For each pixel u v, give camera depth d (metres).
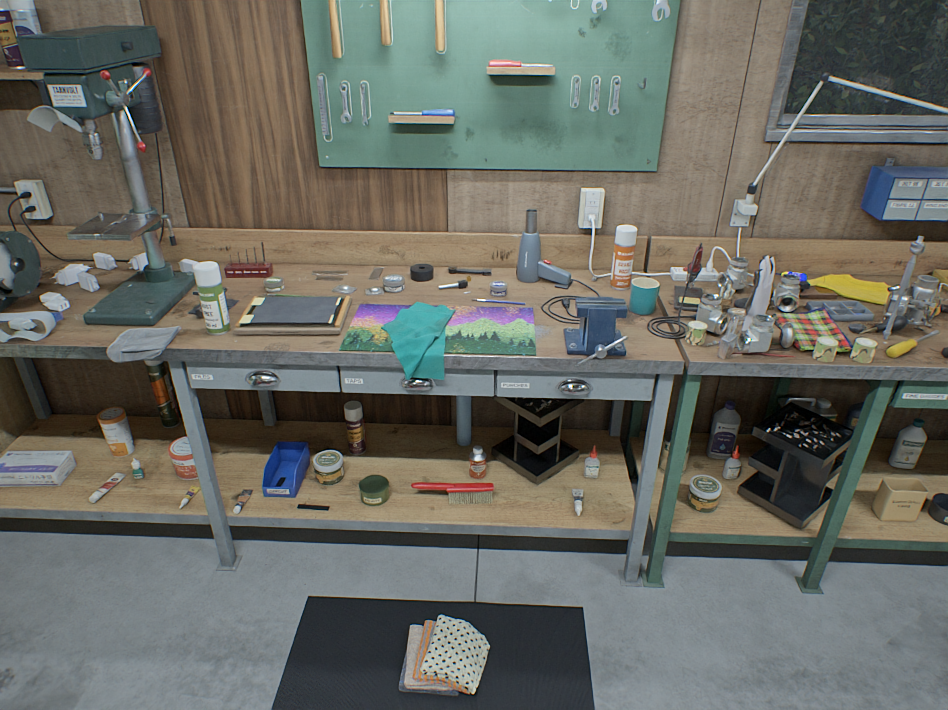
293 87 2.093
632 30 1.953
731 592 2.213
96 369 2.664
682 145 2.123
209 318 1.871
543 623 2.103
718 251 2.272
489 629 2.083
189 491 2.322
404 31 1.984
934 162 2.111
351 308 2.053
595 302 1.742
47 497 2.316
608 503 2.293
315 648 2.023
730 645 2.038
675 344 1.855
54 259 2.405
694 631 2.081
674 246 2.270
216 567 2.304
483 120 2.100
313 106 2.104
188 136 2.185
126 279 2.247
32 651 2.017
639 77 2.016
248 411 2.732
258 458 2.504
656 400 1.877
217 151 2.205
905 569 2.300
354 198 2.262
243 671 1.960
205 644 2.039
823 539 2.107
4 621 2.110
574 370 1.802
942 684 1.927
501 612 2.139
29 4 1.890
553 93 2.050
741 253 2.271
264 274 2.254
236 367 1.880
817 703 1.876
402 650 2.018
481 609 2.146
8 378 2.602
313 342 1.862
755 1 1.914
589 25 1.952
